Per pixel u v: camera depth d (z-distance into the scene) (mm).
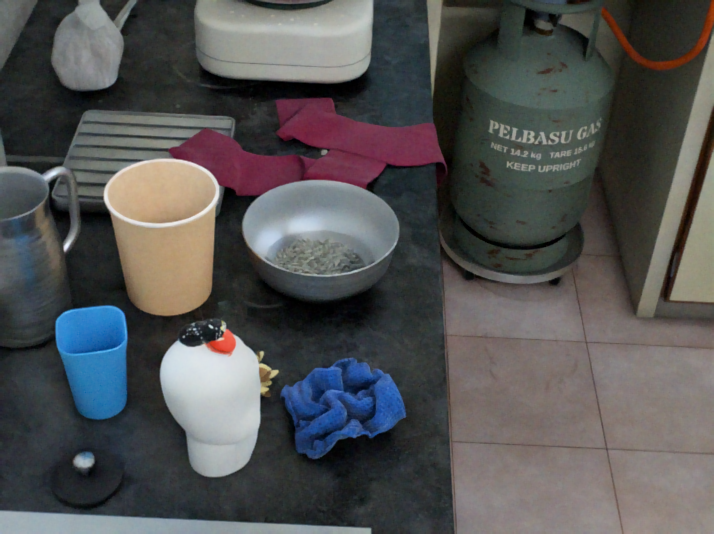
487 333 2469
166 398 990
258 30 1537
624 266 2655
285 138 1490
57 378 1148
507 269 2545
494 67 2289
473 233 2742
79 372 1051
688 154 2252
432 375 1175
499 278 2521
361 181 1406
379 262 1201
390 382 1099
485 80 2295
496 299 2558
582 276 2634
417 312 1250
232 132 1470
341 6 1587
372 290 1275
